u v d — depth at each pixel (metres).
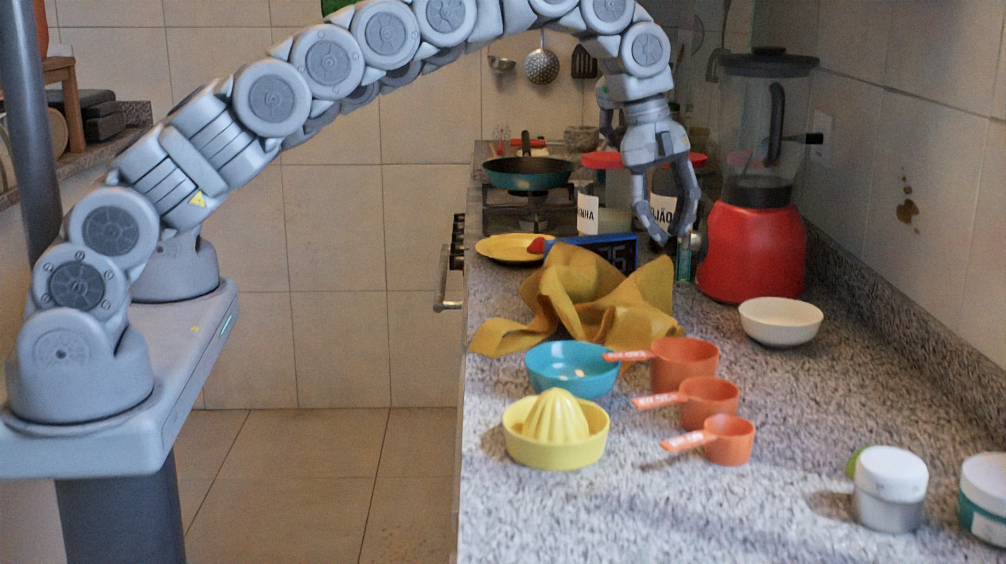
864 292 1.401
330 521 2.511
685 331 1.369
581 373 1.191
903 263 1.316
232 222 2.958
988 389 1.059
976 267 1.121
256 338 3.076
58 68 2.271
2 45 1.234
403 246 2.996
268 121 1.096
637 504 0.926
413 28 1.129
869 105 1.428
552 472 0.985
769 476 0.978
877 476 0.869
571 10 1.189
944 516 0.907
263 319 3.057
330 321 3.065
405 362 3.115
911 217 1.285
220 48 2.800
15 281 2.065
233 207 2.944
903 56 1.310
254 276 3.012
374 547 2.398
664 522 0.896
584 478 0.974
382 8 1.113
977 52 1.115
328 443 2.923
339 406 3.156
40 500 2.174
